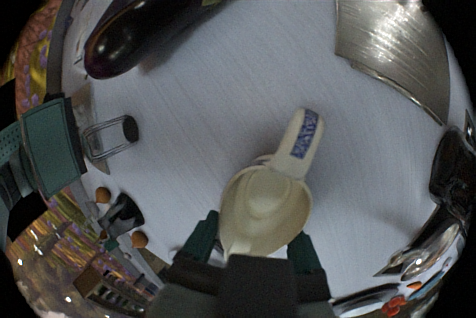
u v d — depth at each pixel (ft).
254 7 0.351
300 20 0.324
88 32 0.661
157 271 4.635
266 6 0.336
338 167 0.485
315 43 0.346
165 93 0.635
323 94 0.412
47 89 1.169
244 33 0.414
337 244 0.616
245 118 0.552
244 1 0.348
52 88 1.289
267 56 0.427
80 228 2.576
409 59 0.172
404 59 0.188
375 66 0.273
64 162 0.835
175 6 0.288
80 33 0.703
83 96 0.954
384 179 0.409
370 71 0.287
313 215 0.606
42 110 0.502
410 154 0.316
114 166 1.164
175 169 0.812
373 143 0.392
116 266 3.901
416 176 0.318
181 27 0.395
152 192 1.024
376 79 0.302
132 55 0.380
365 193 0.468
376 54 0.250
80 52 0.803
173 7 0.288
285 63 0.417
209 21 0.426
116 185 1.325
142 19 0.281
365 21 0.207
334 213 0.560
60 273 1.459
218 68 0.505
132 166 1.004
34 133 0.465
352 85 0.355
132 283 4.746
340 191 0.514
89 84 0.835
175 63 0.553
